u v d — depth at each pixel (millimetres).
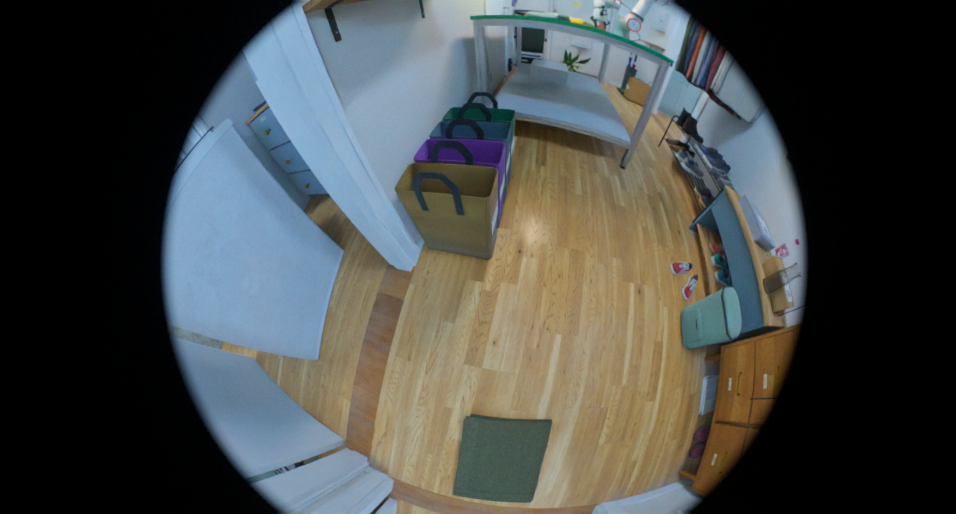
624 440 560
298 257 668
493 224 763
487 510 459
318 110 263
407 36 382
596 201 1069
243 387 405
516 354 784
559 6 1248
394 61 407
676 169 1238
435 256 971
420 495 495
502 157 667
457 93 933
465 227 746
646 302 822
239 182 312
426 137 791
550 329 816
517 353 785
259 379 575
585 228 998
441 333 830
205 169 166
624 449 538
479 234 770
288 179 969
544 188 1112
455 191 577
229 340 288
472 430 635
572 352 769
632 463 489
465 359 785
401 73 467
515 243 979
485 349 798
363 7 176
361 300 898
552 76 1396
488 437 620
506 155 786
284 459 245
